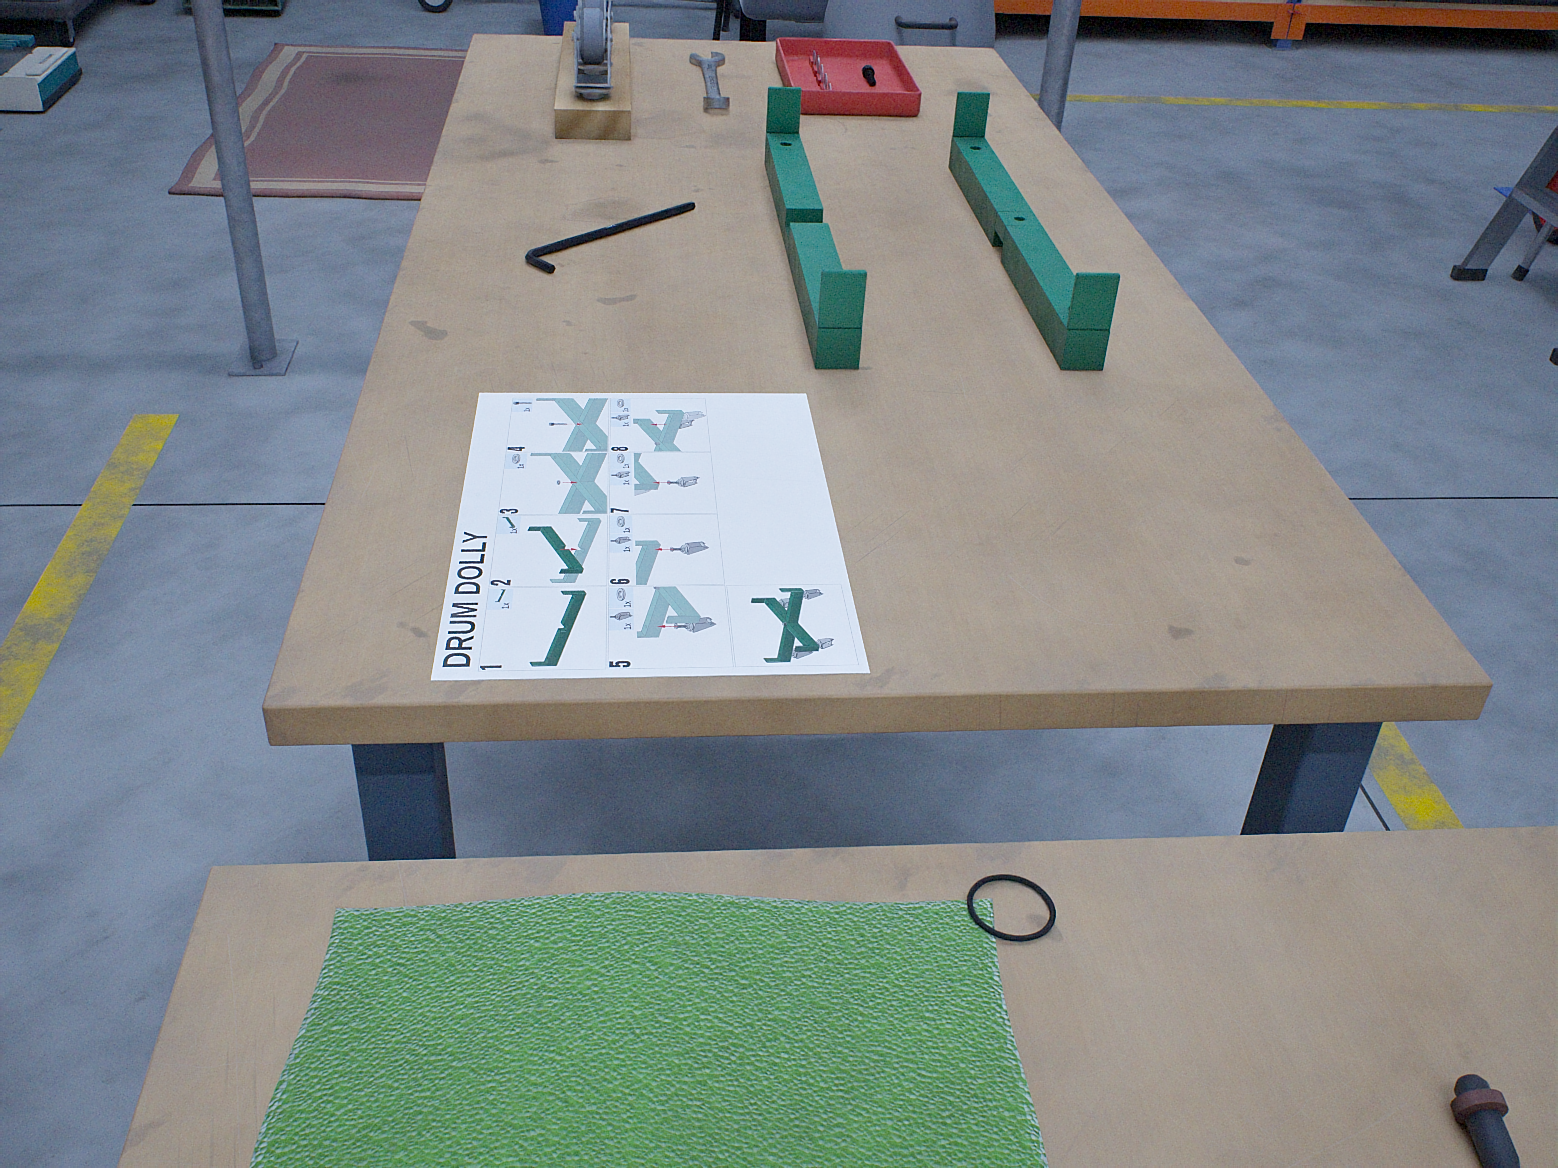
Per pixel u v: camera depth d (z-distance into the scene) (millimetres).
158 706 1896
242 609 2078
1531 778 1915
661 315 1051
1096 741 1932
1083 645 744
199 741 1844
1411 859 628
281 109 3934
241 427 2509
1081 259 1181
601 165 1310
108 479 2348
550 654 715
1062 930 584
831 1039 534
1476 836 642
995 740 1924
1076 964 570
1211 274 3309
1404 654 752
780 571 785
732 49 1656
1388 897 608
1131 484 883
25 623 2026
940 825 1786
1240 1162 501
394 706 680
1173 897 602
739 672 711
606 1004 542
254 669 1968
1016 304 1099
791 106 1303
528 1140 493
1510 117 4492
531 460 870
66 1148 1368
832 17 3333
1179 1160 500
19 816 1720
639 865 602
